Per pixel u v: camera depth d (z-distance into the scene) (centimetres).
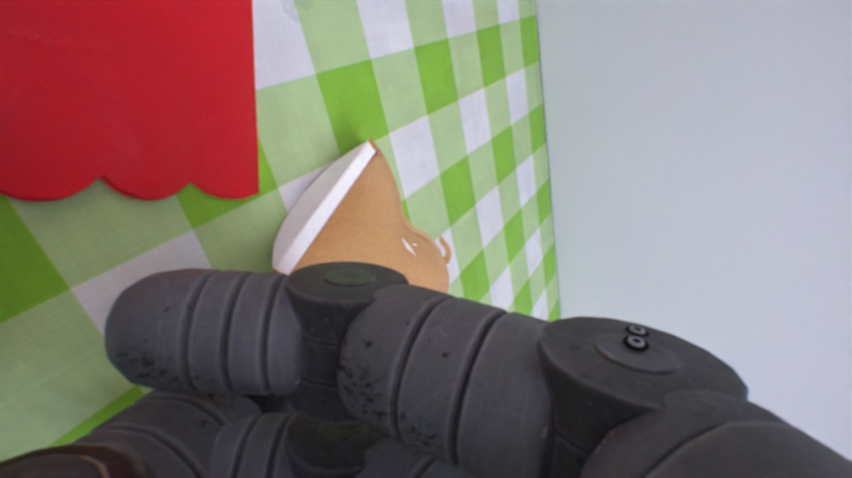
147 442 8.3
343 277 8.7
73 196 12.6
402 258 19.8
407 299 7.7
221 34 15.5
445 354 6.6
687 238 40.5
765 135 33.4
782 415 43.6
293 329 7.8
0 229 11.4
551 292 49.9
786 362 40.8
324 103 19.9
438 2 26.3
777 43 30.5
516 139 37.7
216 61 15.3
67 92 12.0
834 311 36.5
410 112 25.1
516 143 37.8
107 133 12.9
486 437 6.1
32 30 11.3
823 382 39.8
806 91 30.9
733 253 38.8
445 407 6.4
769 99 32.2
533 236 43.4
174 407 9.3
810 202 33.9
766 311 39.6
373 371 7.0
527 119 39.3
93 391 13.5
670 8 33.0
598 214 44.4
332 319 7.6
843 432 41.0
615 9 35.0
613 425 5.2
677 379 5.6
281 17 17.6
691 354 6.3
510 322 7.0
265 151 17.6
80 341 13.1
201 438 8.9
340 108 20.7
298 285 8.2
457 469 8.7
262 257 18.0
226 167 16.0
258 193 17.5
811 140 32.0
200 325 7.7
